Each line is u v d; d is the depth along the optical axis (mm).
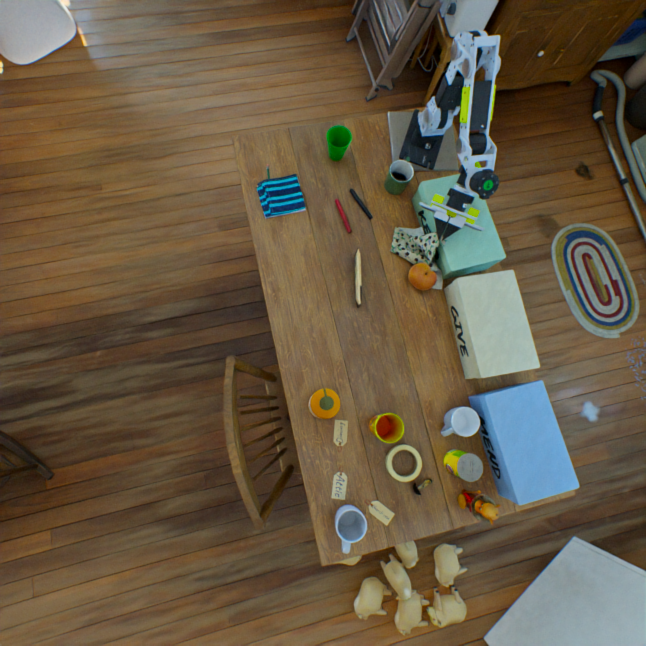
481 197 1088
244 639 1740
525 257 2213
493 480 1225
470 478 1123
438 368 1282
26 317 1942
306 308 1289
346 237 1349
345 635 1774
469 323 1200
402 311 1311
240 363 1073
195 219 2109
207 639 1730
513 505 1215
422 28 1900
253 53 2344
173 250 2066
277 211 1333
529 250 2224
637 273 2246
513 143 2357
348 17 2448
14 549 1743
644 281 2239
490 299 1221
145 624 1723
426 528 1182
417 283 1274
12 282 1970
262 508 1023
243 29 2375
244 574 1790
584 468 2003
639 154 2347
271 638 1749
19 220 2036
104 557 1761
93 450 1845
